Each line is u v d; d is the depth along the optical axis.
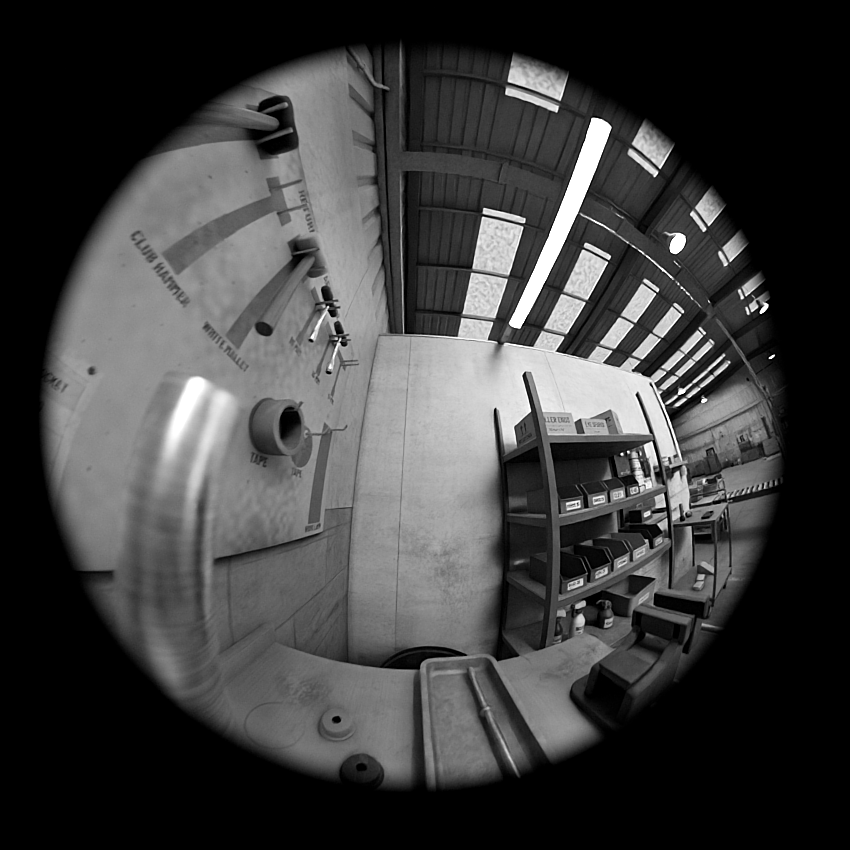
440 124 1.217
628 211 1.549
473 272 3.880
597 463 1.006
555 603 0.397
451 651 0.478
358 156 0.481
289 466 0.379
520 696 0.098
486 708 0.084
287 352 0.352
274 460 0.327
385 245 1.387
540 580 0.563
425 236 3.337
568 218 0.473
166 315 0.097
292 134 0.090
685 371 4.782
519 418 1.138
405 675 0.175
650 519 0.661
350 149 0.328
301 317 0.382
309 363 0.451
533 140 1.145
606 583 0.398
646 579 0.444
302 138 0.147
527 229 2.854
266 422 0.260
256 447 0.276
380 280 1.502
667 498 0.508
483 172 0.767
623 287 3.209
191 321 0.131
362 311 0.921
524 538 0.839
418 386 1.215
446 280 4.273
